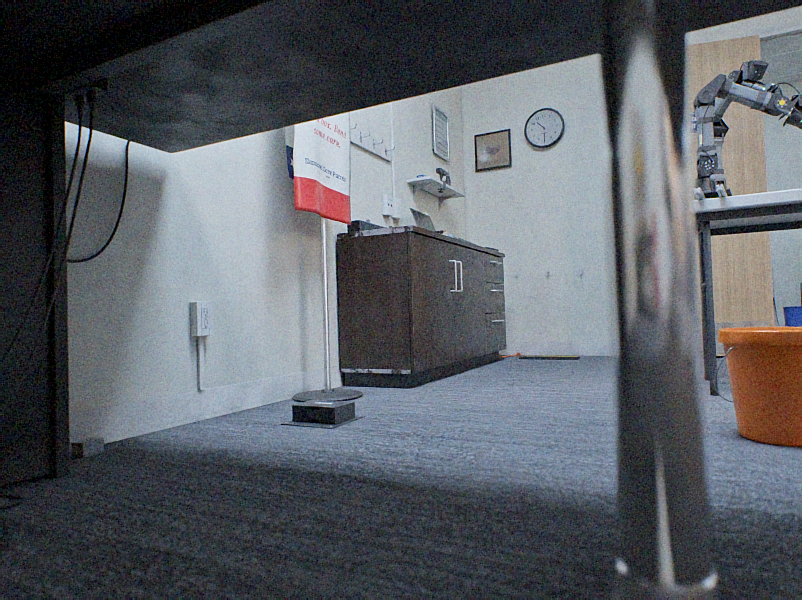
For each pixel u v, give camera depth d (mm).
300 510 951
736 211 1965
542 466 1171
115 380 1578
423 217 3357
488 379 2704
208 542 826
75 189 1495
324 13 952
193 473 1203
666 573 392
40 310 1194
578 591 649
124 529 889
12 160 1155
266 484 1106
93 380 1519
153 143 1615
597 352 3875
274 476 1160
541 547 772
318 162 2210
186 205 1837
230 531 866
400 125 3349
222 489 1082
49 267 1215
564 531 825
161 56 1007
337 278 2648
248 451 1387
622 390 416
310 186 2133
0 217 1130
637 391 404
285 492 1051
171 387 1752
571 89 3982
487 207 4266
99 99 1286
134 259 1650
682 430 392
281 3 849
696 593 386
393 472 1162
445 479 1102
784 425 1266
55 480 1182
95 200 1546
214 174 1956
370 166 2989
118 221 1583
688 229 400
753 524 829
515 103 4173
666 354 394
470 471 1151
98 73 1067
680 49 404
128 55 999
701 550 392
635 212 404
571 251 3969
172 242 1779
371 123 3019
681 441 392
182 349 1797
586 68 3936
